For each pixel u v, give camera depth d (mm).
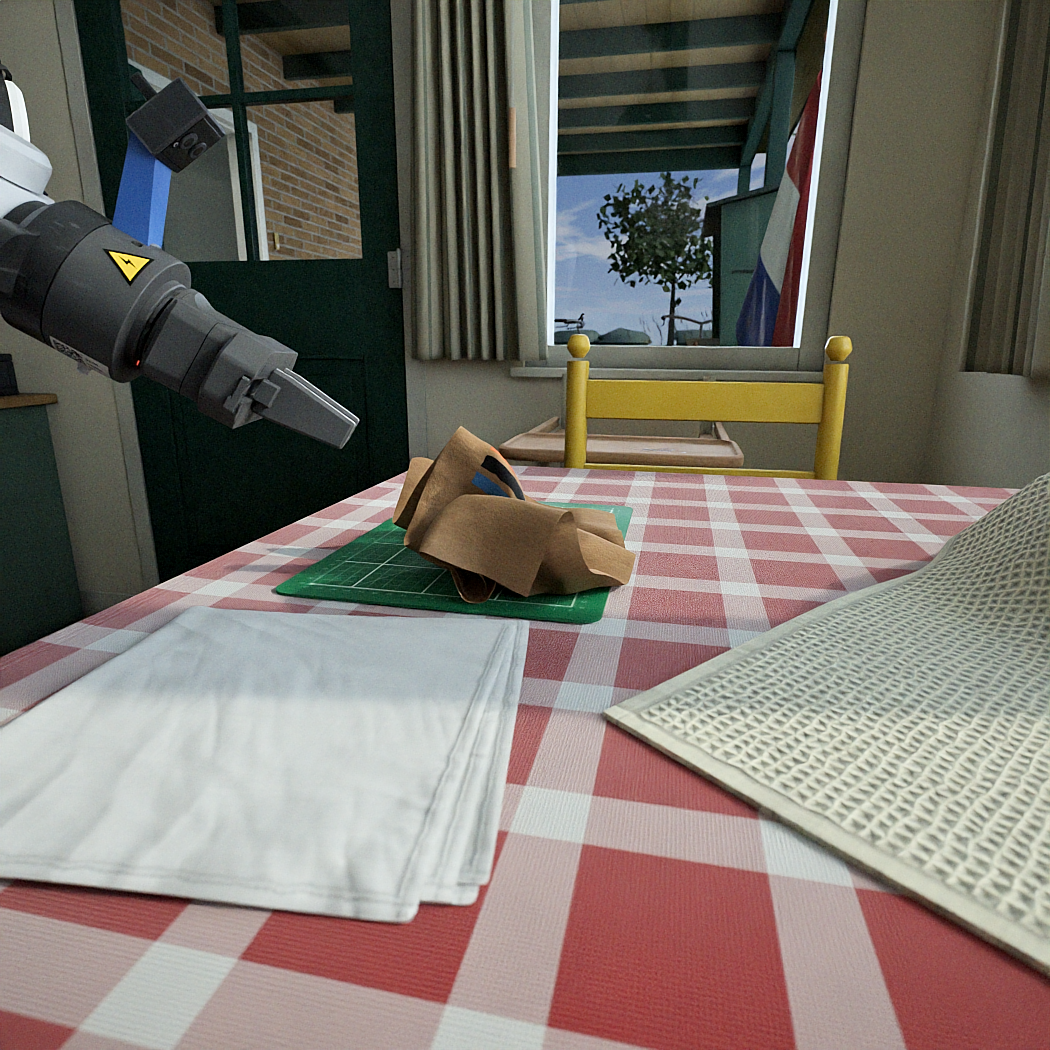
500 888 205
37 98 1858
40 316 388
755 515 660
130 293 389
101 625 389
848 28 1447
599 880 208
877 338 1572
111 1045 158
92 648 361
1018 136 1023
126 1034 160
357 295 1810
